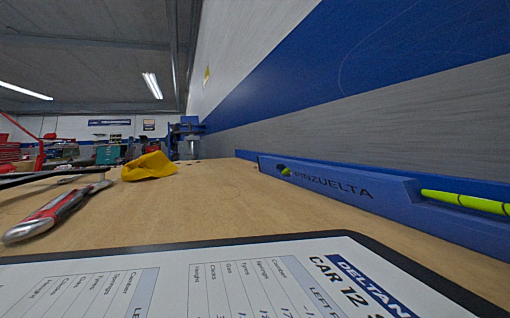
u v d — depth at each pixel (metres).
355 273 0.066
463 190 0.105
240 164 0.383
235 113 0.556
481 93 0.102
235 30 0.519
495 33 0.097
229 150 0.646
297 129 0.265
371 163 0.164
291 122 0.278
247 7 0.425
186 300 0.058
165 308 0.056
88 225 0.122
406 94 0.136
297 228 0.105
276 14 0.305
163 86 3.875
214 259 0.078
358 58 0.171
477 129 0.104
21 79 3.124
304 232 0.097
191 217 0.127
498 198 0.093
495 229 0.073
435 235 0.090
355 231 0.096
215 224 0.114
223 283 0.064
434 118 0.122
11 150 3.960
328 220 0.113
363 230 0.099
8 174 0.243
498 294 0.058
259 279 0.065
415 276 0.064
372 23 0.157
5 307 0.059
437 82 0.120
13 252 0.094
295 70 0.263
